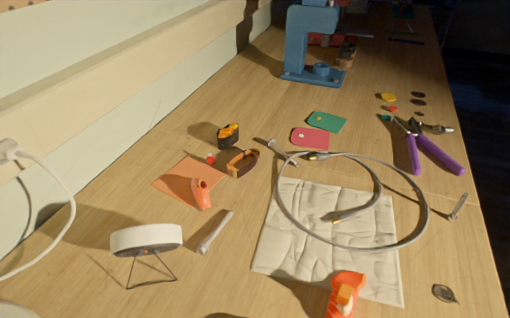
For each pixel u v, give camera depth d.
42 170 0.476
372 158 0.613
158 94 0.707
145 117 0.682
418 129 0.669
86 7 0.484
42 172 0.477
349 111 0.764
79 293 0.403
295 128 0.705
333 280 0.410
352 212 0.497
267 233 0.476
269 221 0.494
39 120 0.413
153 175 0.581
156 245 0.379
